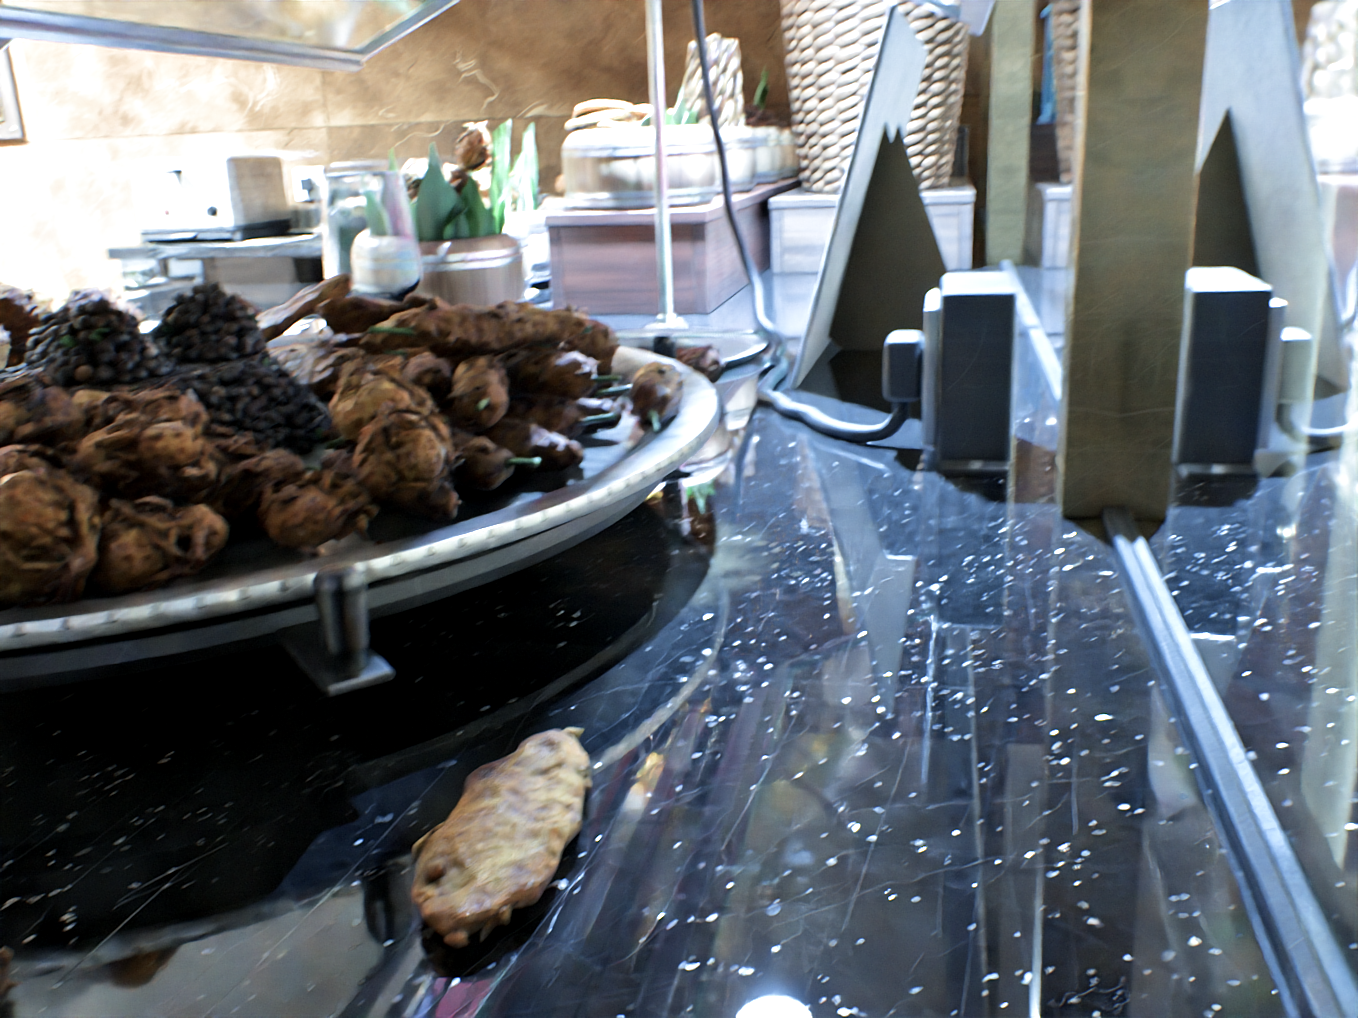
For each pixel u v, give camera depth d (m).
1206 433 0.772
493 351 0.592
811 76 1.752
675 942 0.302
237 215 2.986
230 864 0.344
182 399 0.504
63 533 0.392
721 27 2.957
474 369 0.562
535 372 0.600
